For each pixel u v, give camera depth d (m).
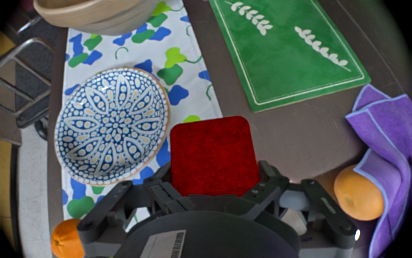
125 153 0.297
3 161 1.211
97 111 0.330
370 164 0.205
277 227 0.087
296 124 0.286
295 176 0.261
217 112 0.308
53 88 0.375
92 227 0.090
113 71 0.325
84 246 0.089
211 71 0.337
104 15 0.274
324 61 0.311
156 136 0.277
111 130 0.314
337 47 0.318
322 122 0.282
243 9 0.374
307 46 0.325
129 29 0.372
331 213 0.091
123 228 0.103
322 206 0.097
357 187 0.195
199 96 0.322
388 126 0.255
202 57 0.350
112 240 0.091
